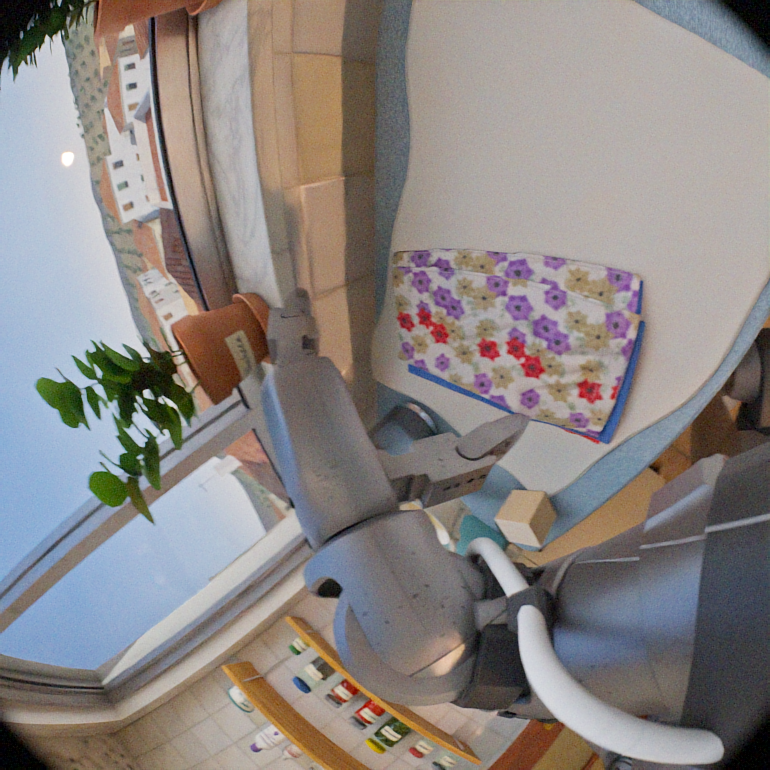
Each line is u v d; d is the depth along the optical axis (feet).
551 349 0.733
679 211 0.362
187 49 0.443
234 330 0.944
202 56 0.466
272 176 0.677
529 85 0.408
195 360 0.837
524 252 0.685
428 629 0.226
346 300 1.417
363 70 0.746
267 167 0.649
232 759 1.523
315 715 2.242
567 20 0.236
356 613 0.249
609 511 2.677
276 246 0.819
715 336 0.416
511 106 0.469
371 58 0.724
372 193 1.167
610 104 0.328
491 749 1.809
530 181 0.562
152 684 1.815
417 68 0.522
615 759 0.293
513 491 1.206
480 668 0.196
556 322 0.683
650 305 0.519
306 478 0.343
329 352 1.518
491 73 0.436
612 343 0.599
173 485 1.387
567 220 0.561
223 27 0.357
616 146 0.381
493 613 0.235
